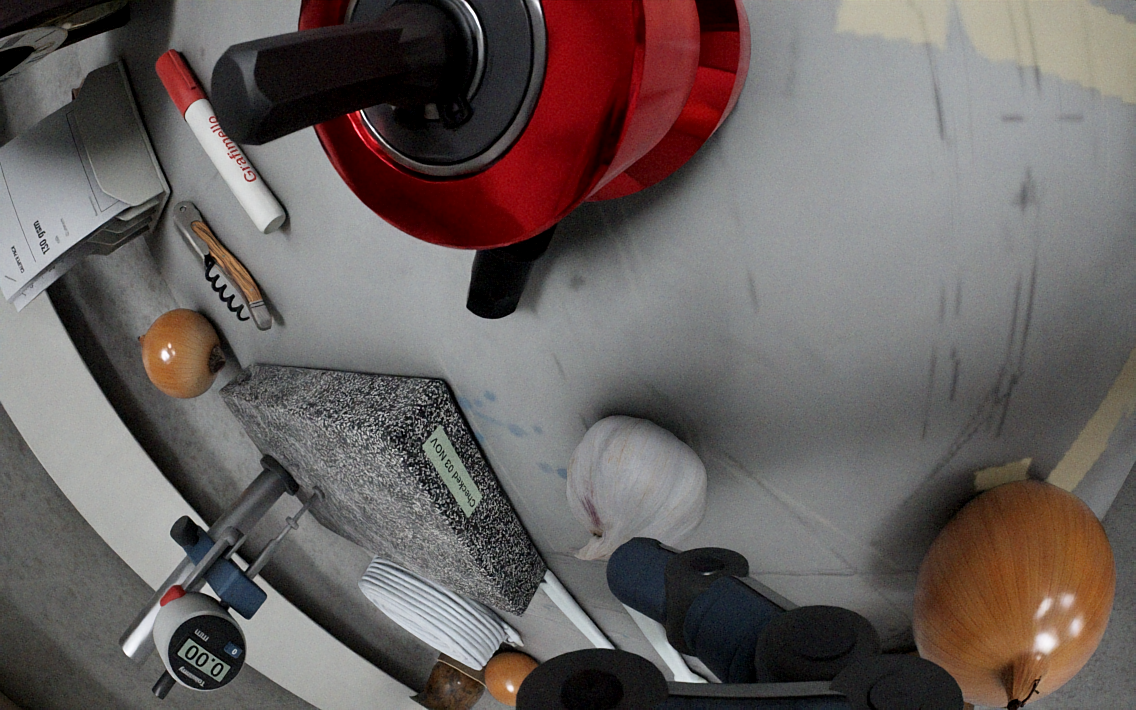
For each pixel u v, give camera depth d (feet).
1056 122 0.181
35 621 0.558
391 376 0.700
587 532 0.768
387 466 0.618
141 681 0.845
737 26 0.184
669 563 0.299
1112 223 0.186
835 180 0.303
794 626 0.193
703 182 0.352
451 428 0.662
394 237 0.533
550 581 0.928
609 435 0.477
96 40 0.556
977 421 0.350
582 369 0.536
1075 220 0.208
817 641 0.177
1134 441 0.245
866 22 0.221
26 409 0.638
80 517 0.828
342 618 1.708
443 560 0.789
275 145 0.521
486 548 0.733
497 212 0.168
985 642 0.239
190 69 0.494
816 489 0.496
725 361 0.448
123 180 0.624
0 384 0.559
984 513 0.318
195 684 0.512
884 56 0.230
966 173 0.246
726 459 0.528
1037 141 0.199
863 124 0.267
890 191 0.286
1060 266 0.234
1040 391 0.297
